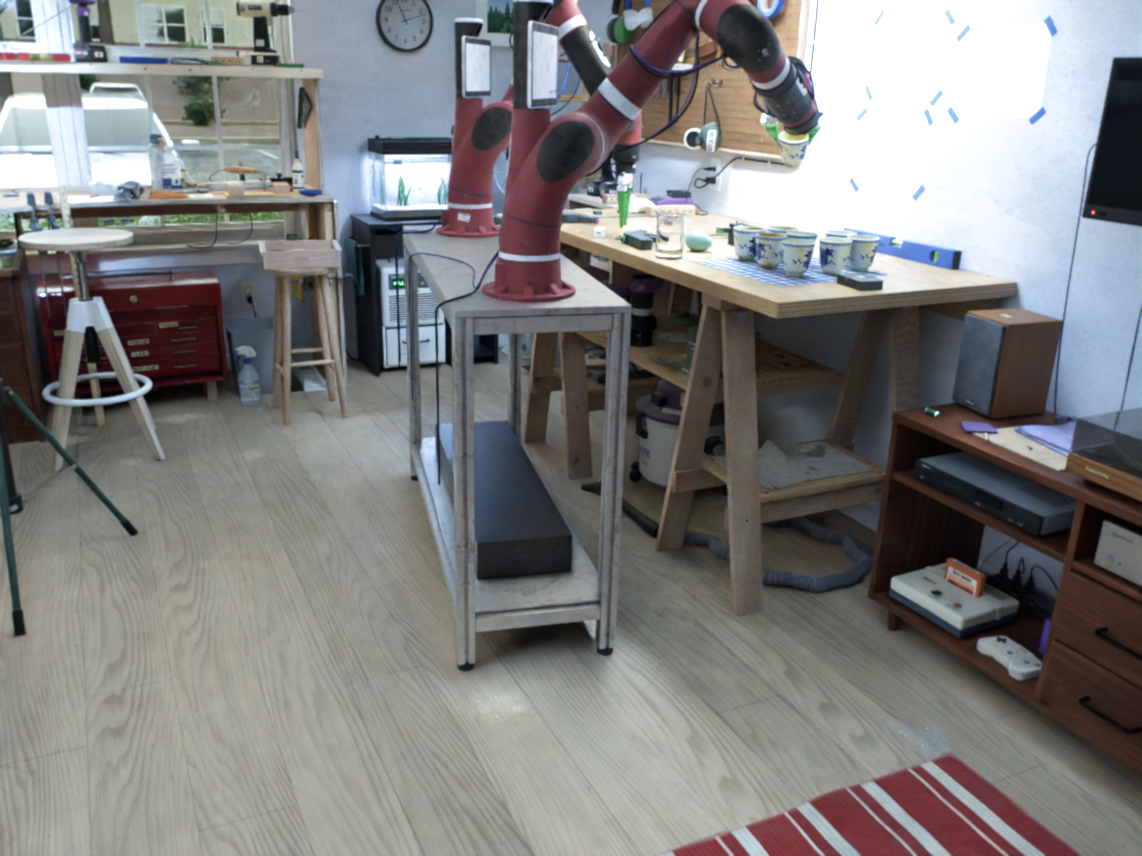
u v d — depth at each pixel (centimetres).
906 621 244.6
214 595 262.4
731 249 289.3
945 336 276.3
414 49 447.4
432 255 262.7
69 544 288.3
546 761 202.0
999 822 187.2
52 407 403.4
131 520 304.6
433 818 185.7
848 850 179.8
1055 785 198.9
